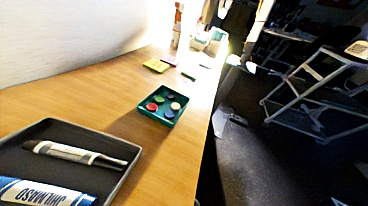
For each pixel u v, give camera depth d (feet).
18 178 0.579
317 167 4.726
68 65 1.143
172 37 2.093
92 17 1.181
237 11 19.239
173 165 0.783
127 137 0.832
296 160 4.678
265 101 6.062
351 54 3.962
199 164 0.835
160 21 2.226
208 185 3.200
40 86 0.950
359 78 13.249
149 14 1.878
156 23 2.126
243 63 3.330
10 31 0.852
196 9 4.086
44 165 0.647
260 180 3.732
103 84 1.119
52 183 0.611
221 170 3.567
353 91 5.117
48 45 0.996
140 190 0.662
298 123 5.311
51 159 0.666
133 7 1.560
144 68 1.497
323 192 4.105
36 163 0.648
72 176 0.636
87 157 0.648
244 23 19.686
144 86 1.258
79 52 1.178
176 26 1.988
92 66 1.247
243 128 5.110
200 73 1.762
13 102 0.834
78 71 1.148
